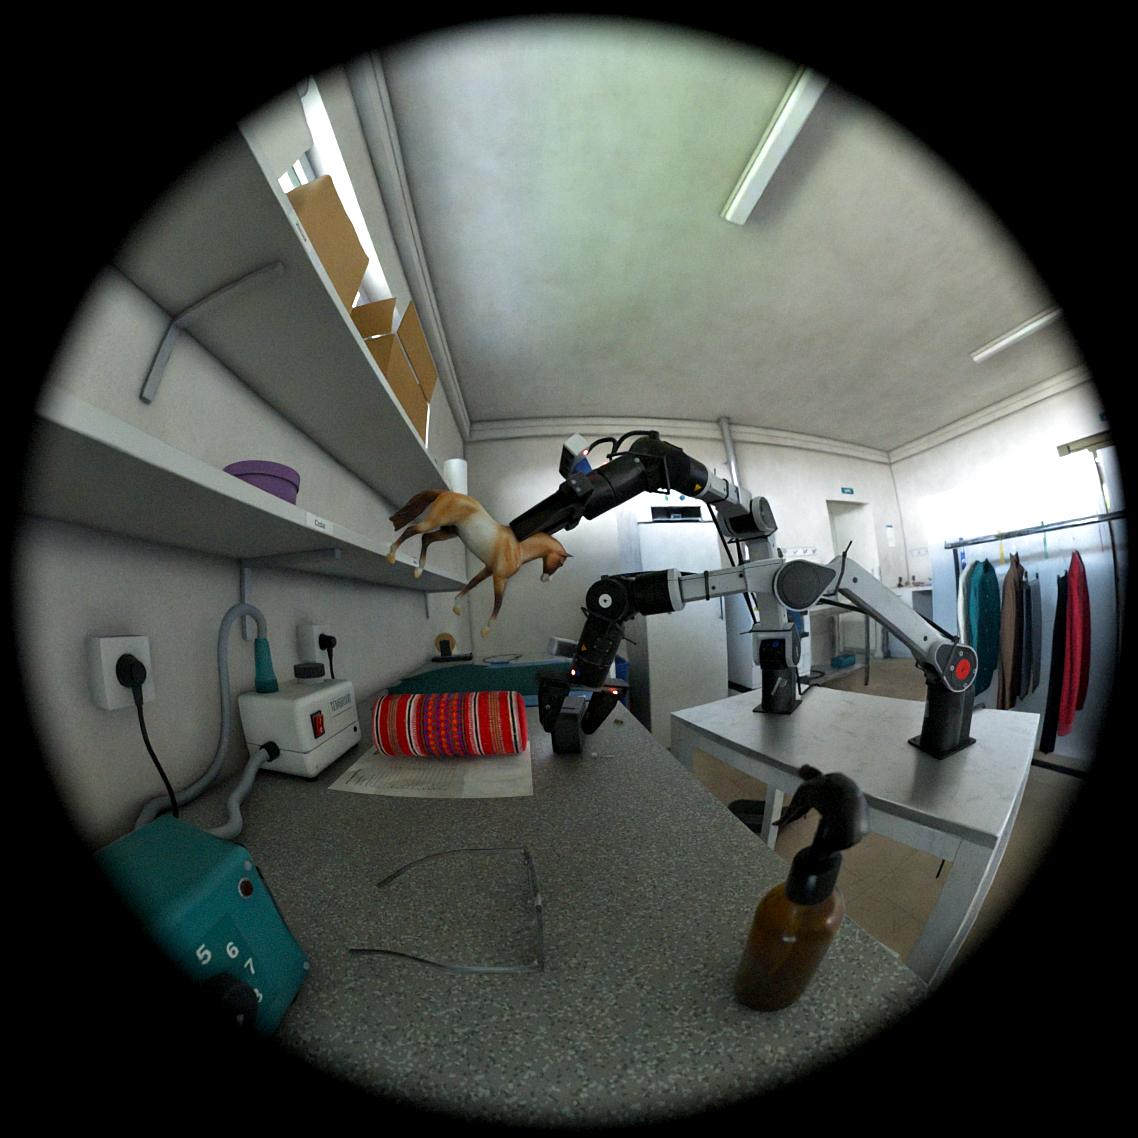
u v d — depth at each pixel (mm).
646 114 543
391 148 547
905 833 209
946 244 625
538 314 1864
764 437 3525
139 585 237
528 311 1827
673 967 132
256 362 396
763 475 3543
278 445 585
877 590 352
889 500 3789
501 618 3157
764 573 422
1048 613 660
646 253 1370
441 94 407
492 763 533
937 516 1451
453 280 1473
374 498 1171
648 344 2212
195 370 294
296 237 210
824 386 2511
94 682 139
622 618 512
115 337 130
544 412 3173
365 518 1092
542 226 1181
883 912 500
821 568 374
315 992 80
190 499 197
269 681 430
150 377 202
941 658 286
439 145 629
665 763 486
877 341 1690
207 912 56
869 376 2176
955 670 271
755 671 2479
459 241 1204
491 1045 74
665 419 3399
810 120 392
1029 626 656
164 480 150
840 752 405
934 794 210
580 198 1014
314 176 426
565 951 160
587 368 2509
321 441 747
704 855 259
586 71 376
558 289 1655
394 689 1049
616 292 1693
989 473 2116
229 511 252
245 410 453
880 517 3734
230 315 271
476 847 303
